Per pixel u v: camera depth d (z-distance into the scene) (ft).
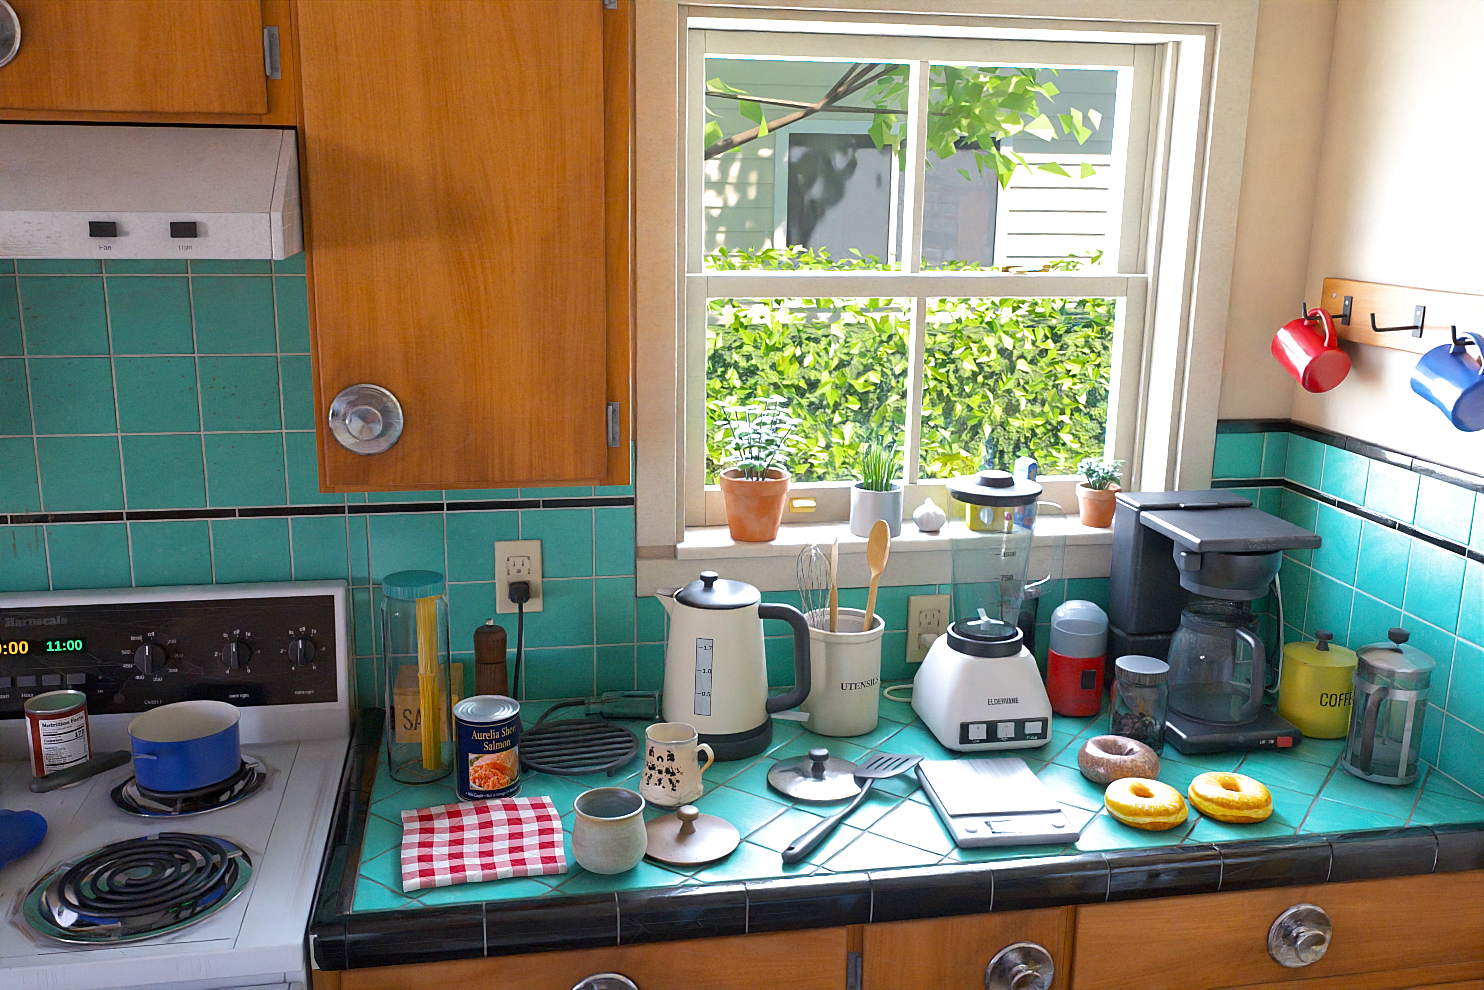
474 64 5.064
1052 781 5.929
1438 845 5.442
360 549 6.408
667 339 6.422
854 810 5.629
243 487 6.242
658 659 6.813
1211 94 6.659
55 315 5.922
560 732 6.283
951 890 5.071
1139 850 5.283
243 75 4.929
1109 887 5.199
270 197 4.690
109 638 6.081
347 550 6.402
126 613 6.090
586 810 5.177
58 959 4.503
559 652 6.709
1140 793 5.639
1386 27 6.331
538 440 5.443
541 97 5.135
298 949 4.606
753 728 6.134
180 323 6.024
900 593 6.971
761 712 6.167
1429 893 5.567
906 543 6.836
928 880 5.059
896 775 5.967
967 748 6.138
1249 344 7.030
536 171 5.196
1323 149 6.831
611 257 5.358
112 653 6.085
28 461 6.044
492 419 5.389
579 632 6.704
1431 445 6.109
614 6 5.134
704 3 6.095
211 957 4.556
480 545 6.509
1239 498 6.665
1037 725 6.155
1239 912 5.415
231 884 5.038
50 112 4.874
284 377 6.160
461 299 5.257
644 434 6.510
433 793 5.732
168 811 5.525
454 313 5.265
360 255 5.151
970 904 5.101
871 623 6.504
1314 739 6.420
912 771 6.009
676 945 4.987
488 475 5.439
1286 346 6.640
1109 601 6.848
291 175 4.904
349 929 4.680
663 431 6.524
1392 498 6.340
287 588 6.237
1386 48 6.335
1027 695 6.177
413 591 5.599
